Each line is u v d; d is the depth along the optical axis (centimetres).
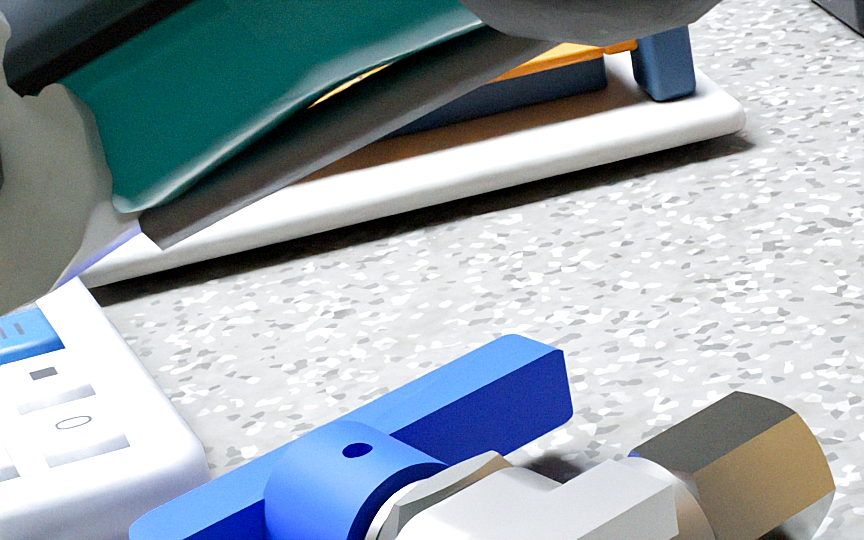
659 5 6.1
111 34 6.5
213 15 6.5
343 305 38.5
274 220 40.6
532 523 25.0
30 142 6.7
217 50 6.5
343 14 6.4
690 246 38.2
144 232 7.2
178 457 31.4
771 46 47.6
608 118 42.1
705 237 38.4
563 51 42.1
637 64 42.9
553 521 24.9
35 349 35.4
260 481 28.5
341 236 41.6
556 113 42.9
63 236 6.8
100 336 35.9
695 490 25.9
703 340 34.6
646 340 35.0
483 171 41.1
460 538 25.0
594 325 35.8
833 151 41.2
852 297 35.1
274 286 39.8
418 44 6.4
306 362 36.5
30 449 32.1
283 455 28.2
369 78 6.8
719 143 42.6
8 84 6.7
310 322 38.0
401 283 38.9
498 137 42.2
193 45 6.5
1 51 6.6
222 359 37.2
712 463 26.1
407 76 6.7
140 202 6.9
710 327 35.0
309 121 6.9
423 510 25.8
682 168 41.7
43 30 6.5
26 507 30.5
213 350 37.6
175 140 6.7
